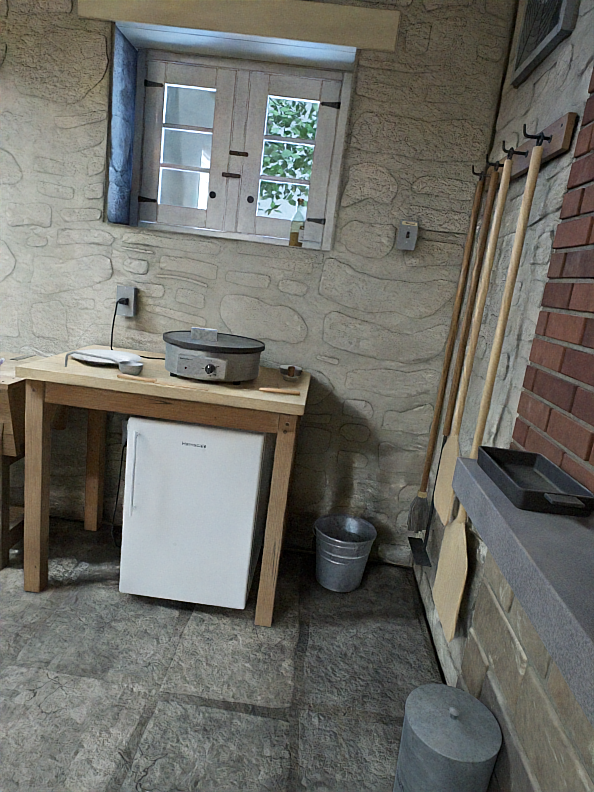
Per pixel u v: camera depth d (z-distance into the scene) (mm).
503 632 1384
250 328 2399
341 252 2312
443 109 2168
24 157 2308
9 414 1946
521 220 1500
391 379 2412
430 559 2285
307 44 2162
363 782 1449
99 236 2354
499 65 2122
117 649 1820
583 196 1270
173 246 2347
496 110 2200
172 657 1819
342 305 2363
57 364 1944
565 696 1048
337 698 1728
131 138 2522
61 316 2446
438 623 2024
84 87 2227
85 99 2242
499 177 1892
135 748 1466
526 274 1605
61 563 2270
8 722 1493
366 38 2121
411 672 1886
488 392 1607
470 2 2075
